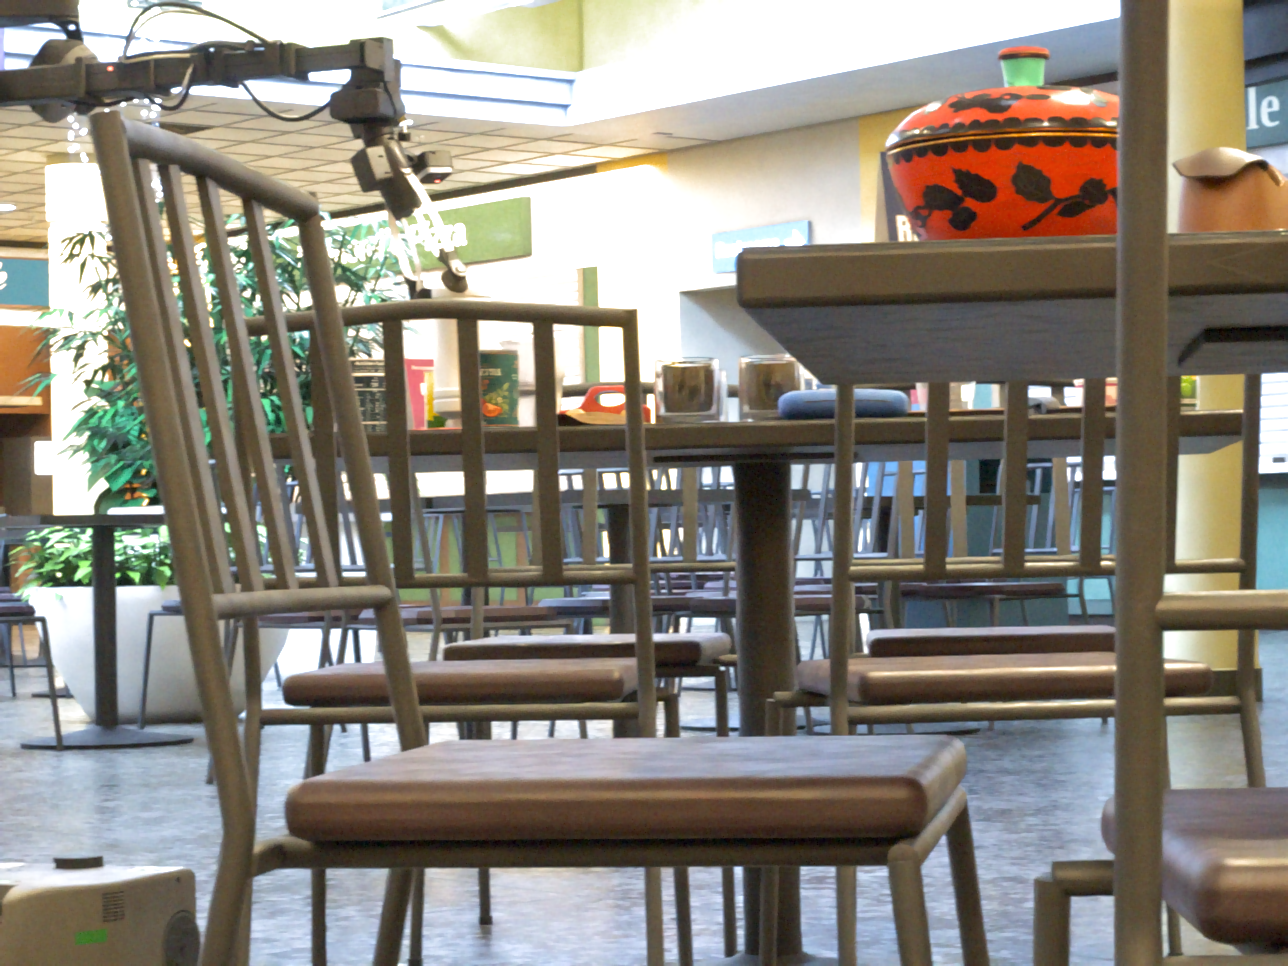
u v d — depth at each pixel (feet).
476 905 17.036
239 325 6.631
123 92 13.835
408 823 5.795
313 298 7.175
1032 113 5.563
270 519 6.588
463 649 14.632
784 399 12.388
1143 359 3.847
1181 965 3.969
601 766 6.051
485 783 5.789
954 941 15.060
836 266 5.085
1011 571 10.296
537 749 6.617
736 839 5.805
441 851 5.885
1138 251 3.826
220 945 5.725
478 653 14.616
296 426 6.853
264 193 6.894
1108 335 5.945
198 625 5.751
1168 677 10.561
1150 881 3.954
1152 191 3.814
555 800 5.750
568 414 13.088
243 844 5.730
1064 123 5.551
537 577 10.905
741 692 13.273
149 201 6.118
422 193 13.498
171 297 6.128
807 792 5.679
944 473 10.228
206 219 6.622
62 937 13.447
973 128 5.576
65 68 13.878
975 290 5.060
